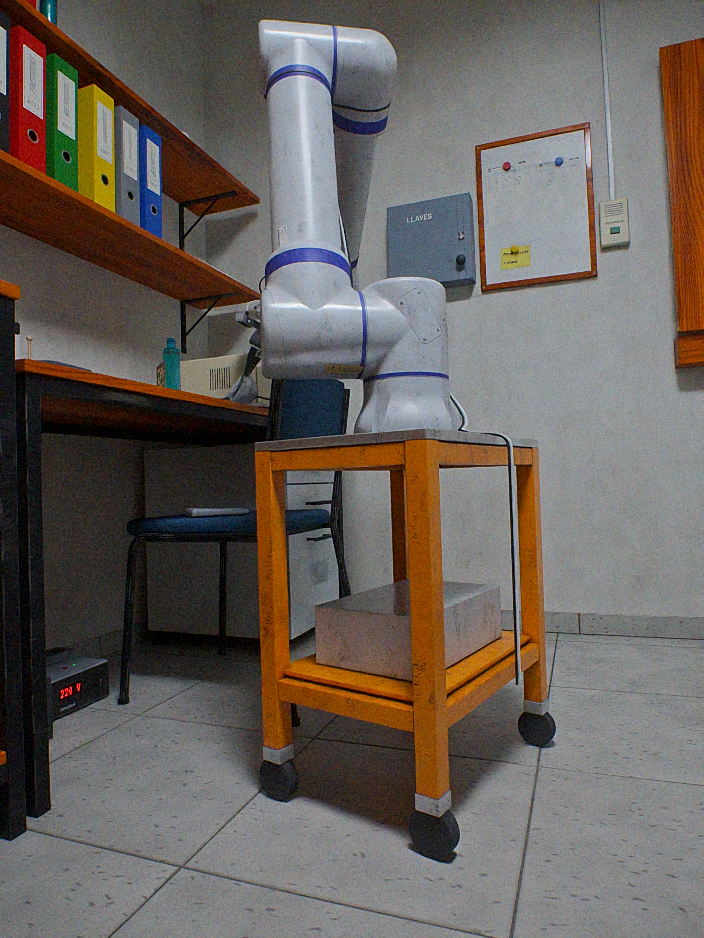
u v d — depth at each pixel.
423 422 1.028
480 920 0.718
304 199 1.088
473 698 0.934
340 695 0.929
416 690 0.849
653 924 0.698
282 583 1.026
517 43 2.111
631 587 1.966
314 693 0.959
